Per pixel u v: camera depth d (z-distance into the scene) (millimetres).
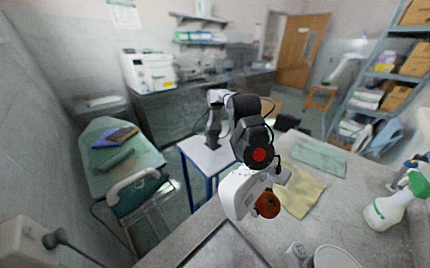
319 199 622
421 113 339
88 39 1520
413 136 912
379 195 649
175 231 500
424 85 1193
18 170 392
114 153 875
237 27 2876
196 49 2444
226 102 313
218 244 469
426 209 528
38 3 1229
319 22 3519
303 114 3470
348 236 506
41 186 452
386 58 1316
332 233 512
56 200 491
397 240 500
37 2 1224
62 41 1404
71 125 1399
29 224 285
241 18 2852
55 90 1505
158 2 1809
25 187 384
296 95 4566
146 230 1275
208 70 2787
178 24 2043
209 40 2329
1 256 229
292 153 866
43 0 1240
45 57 1372
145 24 1809
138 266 420
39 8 1242
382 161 1138
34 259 260
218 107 621
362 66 3921
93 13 1470
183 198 1542
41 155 552
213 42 2371
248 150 225
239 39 3048
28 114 629
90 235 593
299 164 797
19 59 916
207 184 724
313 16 3554
